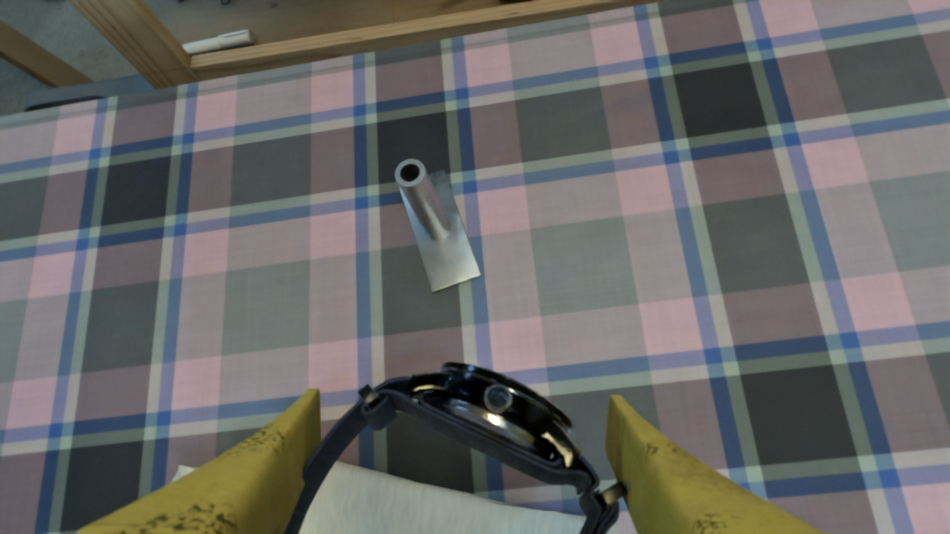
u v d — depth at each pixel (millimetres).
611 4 776
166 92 508
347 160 462
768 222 401
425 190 371
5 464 423
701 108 434
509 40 476
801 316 380
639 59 454
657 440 167
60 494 411
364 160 460
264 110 488
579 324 398
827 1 447
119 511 125
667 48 454
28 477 418
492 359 398
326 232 445
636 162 428
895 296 375
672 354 383
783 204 404
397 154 458
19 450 425
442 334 409
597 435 374
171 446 410
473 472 378
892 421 354
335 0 852
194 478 139
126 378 431
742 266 395
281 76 497
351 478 363
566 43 468
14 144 514
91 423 424
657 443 165
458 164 448
